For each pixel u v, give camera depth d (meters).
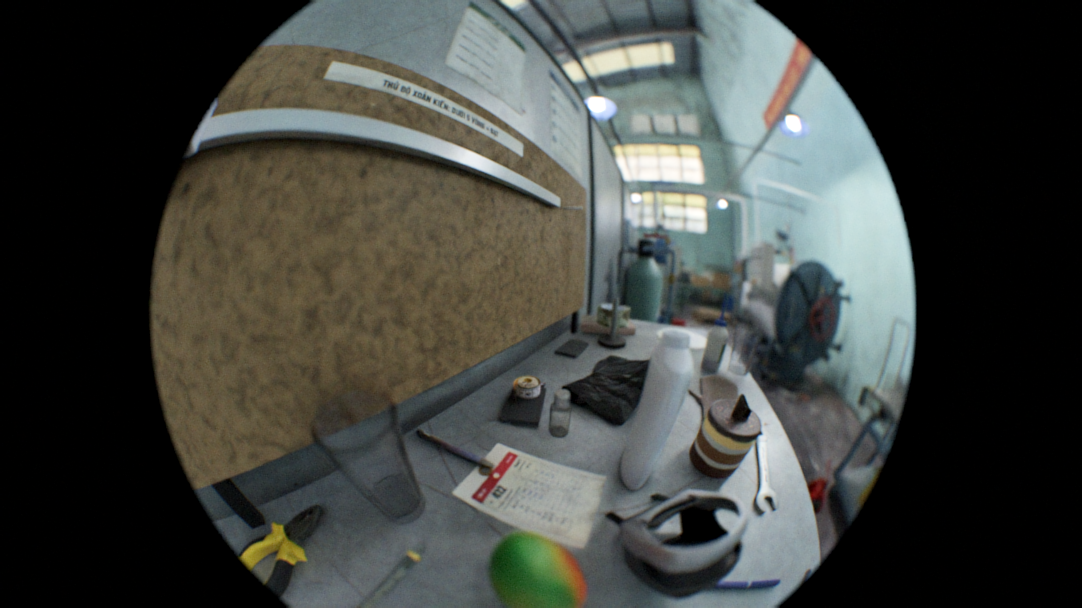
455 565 0.097
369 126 0.119
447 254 0.261
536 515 0.162
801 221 1.549
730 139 3.612
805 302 0.999
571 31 2.959
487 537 0.133
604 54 3.959
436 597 0.058
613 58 4.079
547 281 0.506
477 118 0.242
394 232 0.193
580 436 0.284
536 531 0.143
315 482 0.124
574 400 0.374
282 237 0.093
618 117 6.132
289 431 0.099
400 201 0.190
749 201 3.568
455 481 0.199
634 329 0.711
